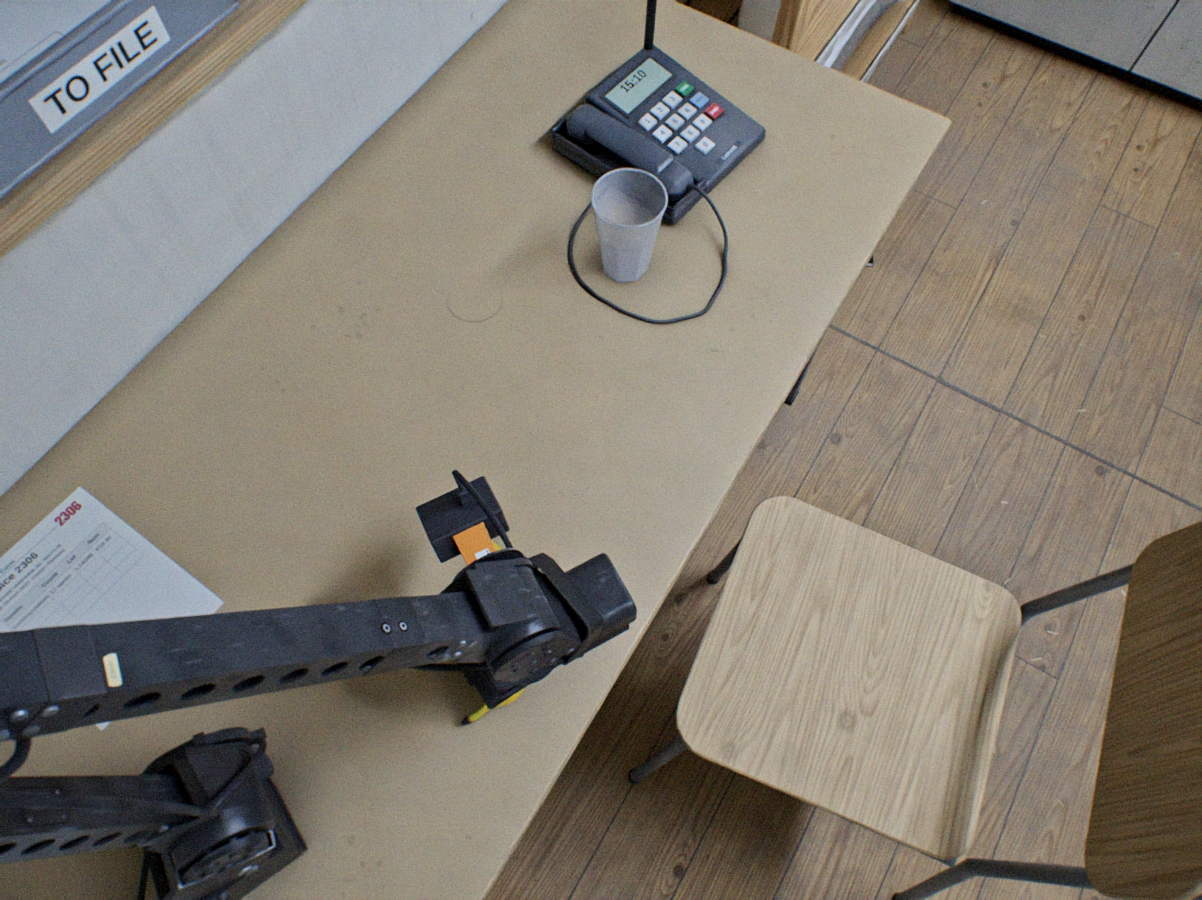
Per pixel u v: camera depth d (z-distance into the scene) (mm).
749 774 1082
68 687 360
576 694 843
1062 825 1492
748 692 1126
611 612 680
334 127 1096
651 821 1475
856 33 2089
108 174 847
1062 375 1895
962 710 1124
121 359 977
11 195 486
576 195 1121
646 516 927
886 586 1195
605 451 959
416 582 887
